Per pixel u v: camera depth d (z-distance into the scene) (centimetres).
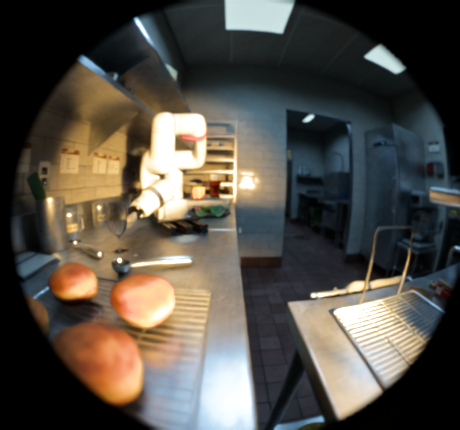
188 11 103.4
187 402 11.9
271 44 168.1
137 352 12.5
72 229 55.1
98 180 87.7
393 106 226.6
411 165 182.8
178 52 176.3
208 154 231.3
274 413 39.1
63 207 45.3
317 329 28.2
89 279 22.7
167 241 63.2
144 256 48.6
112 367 9.1
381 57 127.0
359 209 261.0
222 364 17.6
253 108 235.3
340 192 348.0
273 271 259.4
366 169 251.4
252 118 237.7
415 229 172.7
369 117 237.3
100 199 87.5
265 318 159.3
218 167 247.5
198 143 71.3
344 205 353.4
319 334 26.8
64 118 51.3
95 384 7.2
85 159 73.7
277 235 263.7
